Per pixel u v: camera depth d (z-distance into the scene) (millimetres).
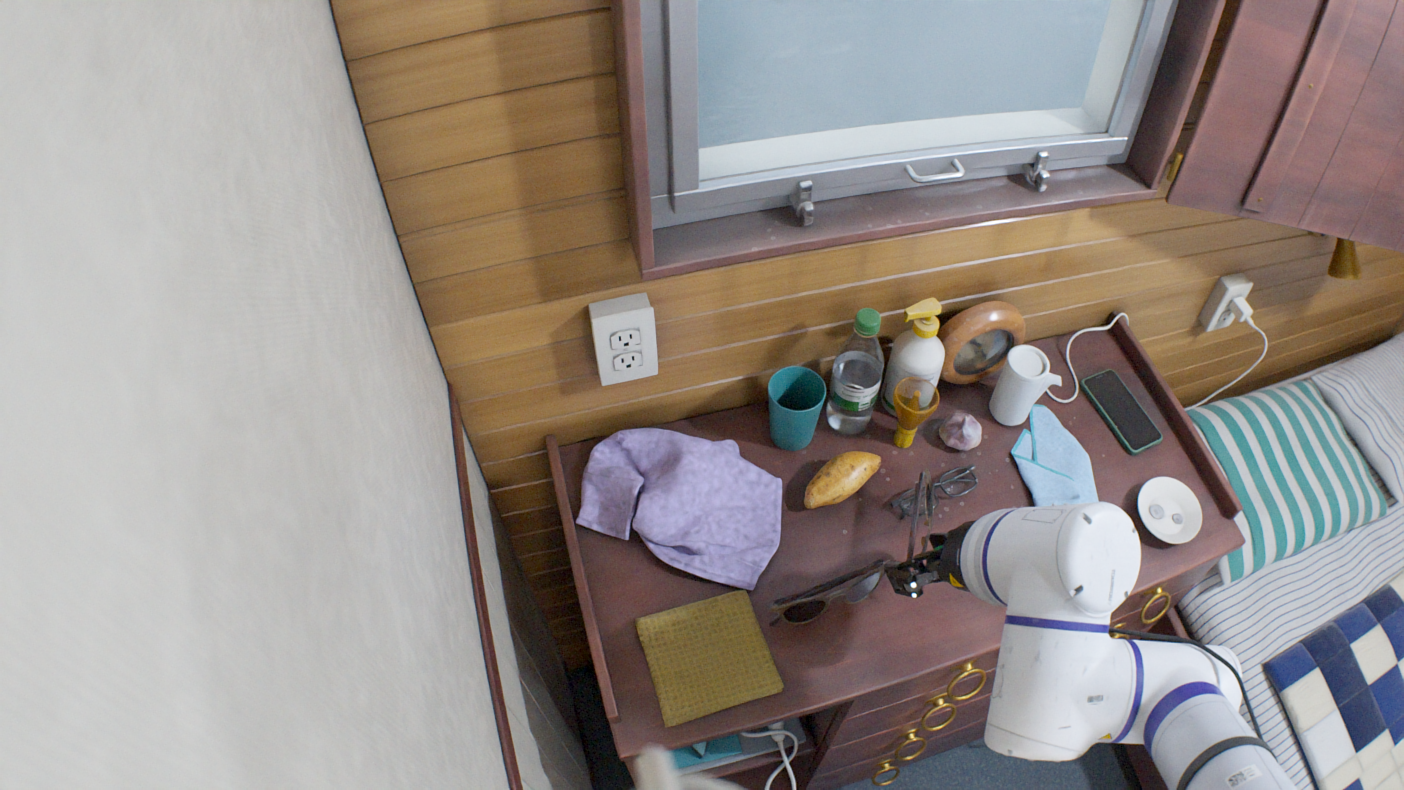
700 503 1069
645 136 730
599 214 870
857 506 1099
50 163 177
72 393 183
